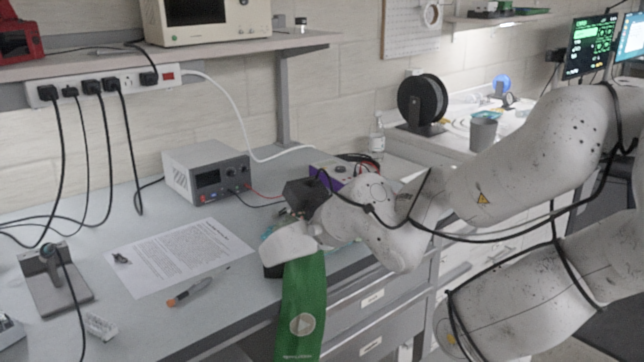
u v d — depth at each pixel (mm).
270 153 1602
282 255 731
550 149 460
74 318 838
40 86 911
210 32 1155
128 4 1250
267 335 1125
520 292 504
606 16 2604
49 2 1137
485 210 538
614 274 491
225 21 1171
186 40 1123
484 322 545
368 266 1027
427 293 1242
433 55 2127
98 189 1345
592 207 3170
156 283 929
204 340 792
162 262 997
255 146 1652
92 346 774
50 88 904
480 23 1947
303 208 800
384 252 660
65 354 758
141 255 1023
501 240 536
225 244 1062
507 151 500
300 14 1605
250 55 1534
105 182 1355
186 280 939
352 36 1784
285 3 1555
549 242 543
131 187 1355
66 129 1246
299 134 1765
